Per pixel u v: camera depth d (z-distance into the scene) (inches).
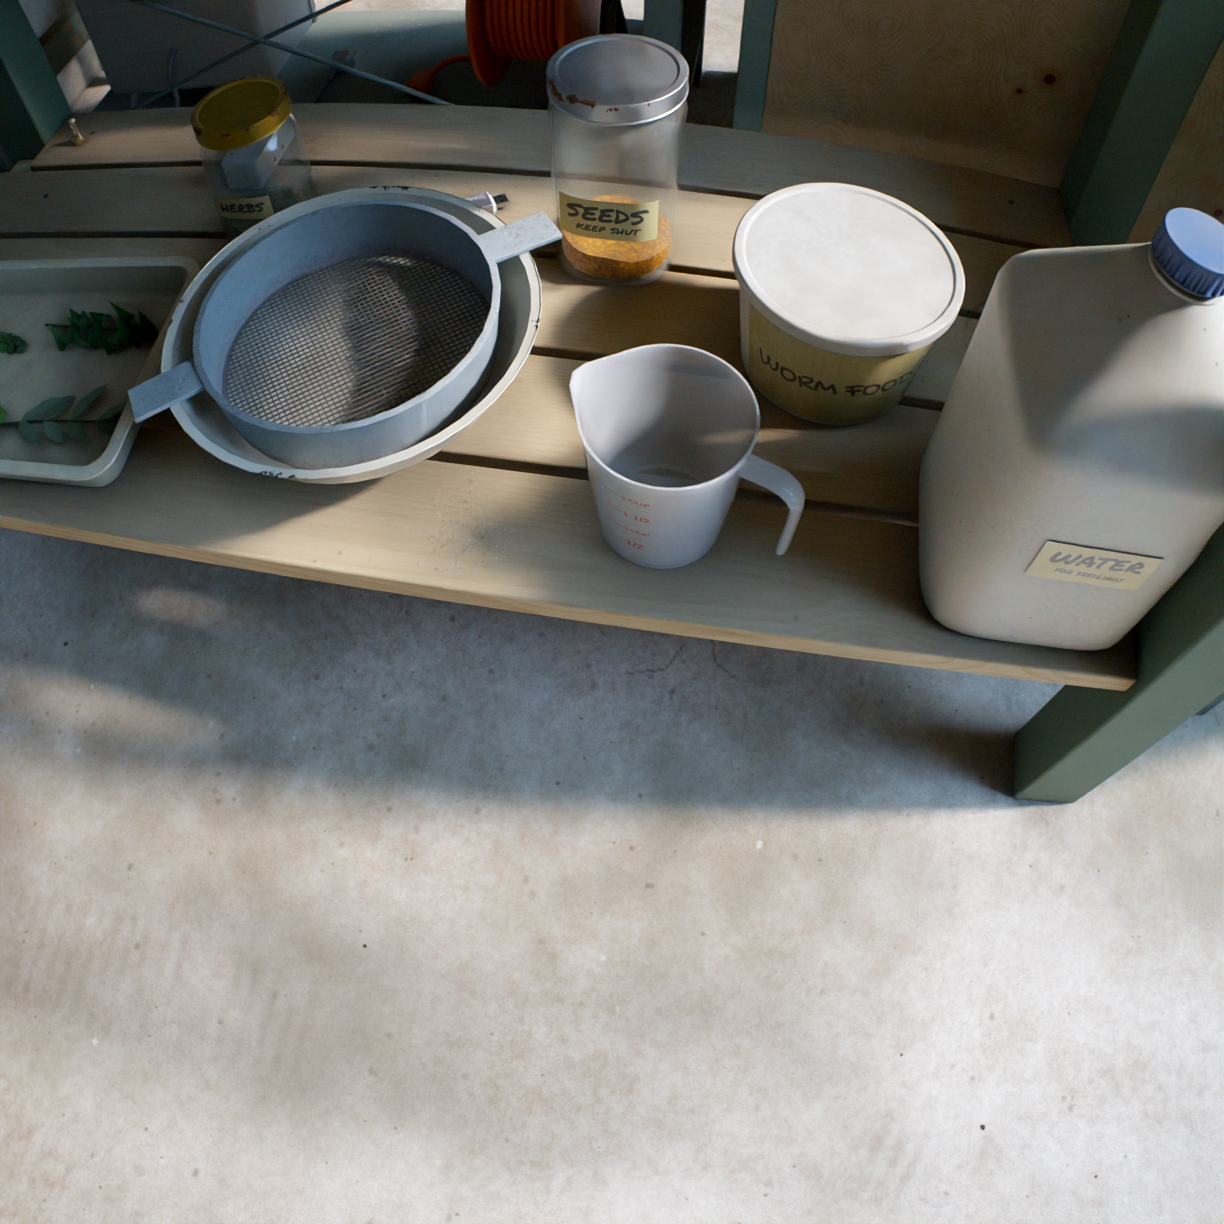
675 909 28.87
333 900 28.73
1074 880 29.02
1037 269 18.16
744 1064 26.45
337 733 31.48
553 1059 26.50
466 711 31.97
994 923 28.44
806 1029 26.96
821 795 30.67
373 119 32.86
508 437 25.75
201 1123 24.87
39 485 24.98
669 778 30.95
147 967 27.22
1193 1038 26.09
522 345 23.27
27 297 28.57
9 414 26.18
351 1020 26.86
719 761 31.24
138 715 31.52
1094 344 16.28
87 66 50.96
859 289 23.33
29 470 23.59
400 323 27.50
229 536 24.21
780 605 23.44
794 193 25.05
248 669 32.52
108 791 30.10
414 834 29.89
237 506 24.66
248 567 24.43
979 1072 26.04
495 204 29.75
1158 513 17.28
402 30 46.65
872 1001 27.34
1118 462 16.51
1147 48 24.01
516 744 31.45
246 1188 23.98
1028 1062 26.10
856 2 28.75
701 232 29.73
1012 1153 24.67
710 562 23.99
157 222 30.37
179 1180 23.95
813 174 31.35
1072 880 29.03
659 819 30.28
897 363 23.47
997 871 29.29
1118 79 25.99
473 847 29.74
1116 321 15.99
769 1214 24.06
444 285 26.15
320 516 24.52
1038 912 28.55
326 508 24.64
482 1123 25.44
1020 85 30.11
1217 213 32.44
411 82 42.19
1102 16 26.86
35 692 31.76
